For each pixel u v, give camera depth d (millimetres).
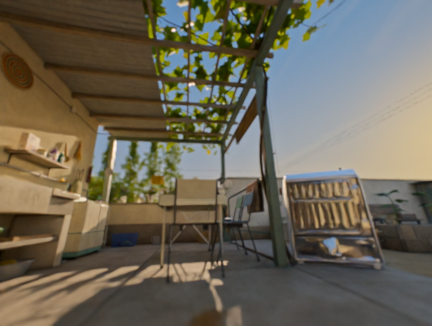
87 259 2597
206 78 3141
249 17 2304
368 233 1857
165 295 1197
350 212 1933
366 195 5468
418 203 5627
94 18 2180
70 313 1038
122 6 2049
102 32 2270
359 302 1074
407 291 1259
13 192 1635
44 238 2083
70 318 984
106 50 2545
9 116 2218
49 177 2751
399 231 2775
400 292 1236
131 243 4026
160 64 2746
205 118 4205
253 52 2539
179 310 990
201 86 3444
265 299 1099
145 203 4502
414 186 5787
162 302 1096
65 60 2694
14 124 2273
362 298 1127
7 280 1823
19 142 2245
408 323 892
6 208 1585
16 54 2302
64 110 3109
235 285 1344
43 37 2391
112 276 1686
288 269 1752
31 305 1194
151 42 2341
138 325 869
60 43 2466
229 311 962
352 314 942
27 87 2425
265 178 2179
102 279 1621
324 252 1897
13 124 2261
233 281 1435
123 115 3982
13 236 2243
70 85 3154
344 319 894
